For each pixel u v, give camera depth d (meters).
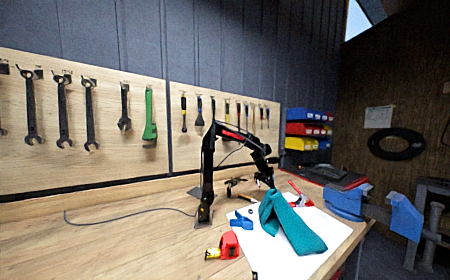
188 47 0.762
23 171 0.478
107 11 0.575
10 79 0.445
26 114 0.469
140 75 0.629
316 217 0.525
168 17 0.696
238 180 0.871
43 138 0.465
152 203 0.614
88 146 0.523
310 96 1.480
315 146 1.158
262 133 1.092
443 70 1.051
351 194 0.514
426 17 1.120
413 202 1.205
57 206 0.531
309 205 0.596
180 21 0.727
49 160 0.507
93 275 0.305
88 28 0.551
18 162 0.470
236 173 0.993
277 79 1.175
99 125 0.571
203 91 0.797
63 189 0.558
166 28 0.695
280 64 1.176
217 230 0.451
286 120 1.267
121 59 0.603
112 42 0.593
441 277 0.989
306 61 1.376
